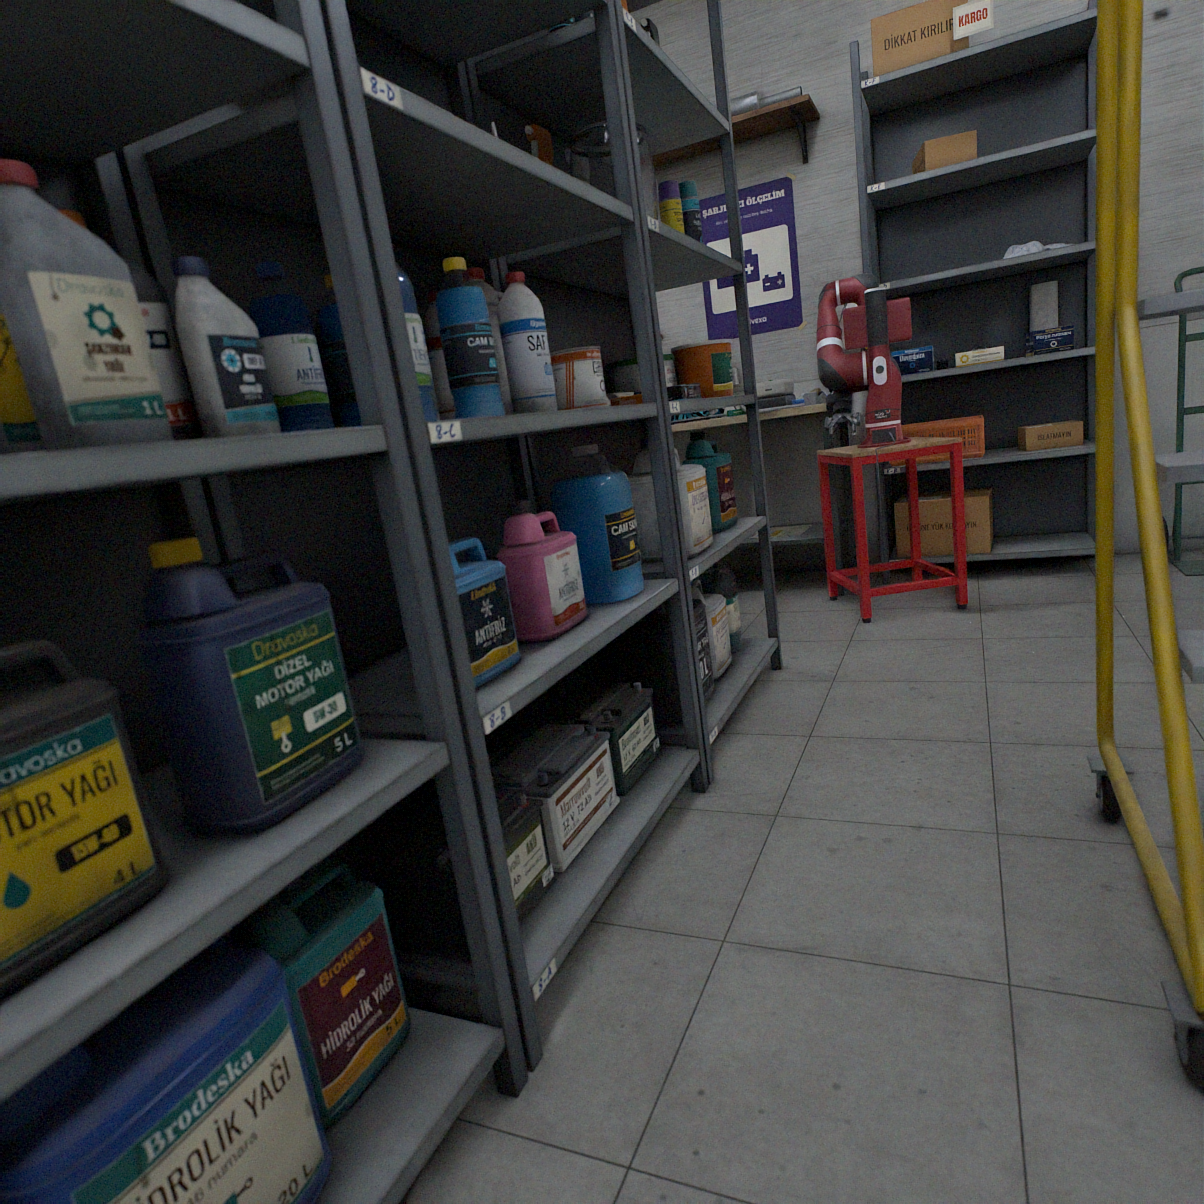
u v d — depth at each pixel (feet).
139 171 3.432
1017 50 10.301
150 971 2.105
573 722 5.561
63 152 3.138
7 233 2.172
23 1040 1.832
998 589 11.118
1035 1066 3.482
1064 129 11.058
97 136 3.039
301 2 2.719
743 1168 3.205
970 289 11.984
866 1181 3.084
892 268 12.325
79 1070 2.325
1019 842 5.126
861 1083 3.516
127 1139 2.240
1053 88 10.993
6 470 1.835
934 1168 3.098
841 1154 3.206
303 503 4.326
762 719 7.718
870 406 10.466
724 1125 3.407
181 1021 2.524
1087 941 4.178
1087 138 9.984
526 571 4.575
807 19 11.976
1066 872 4.761
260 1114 2.641
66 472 1.955
